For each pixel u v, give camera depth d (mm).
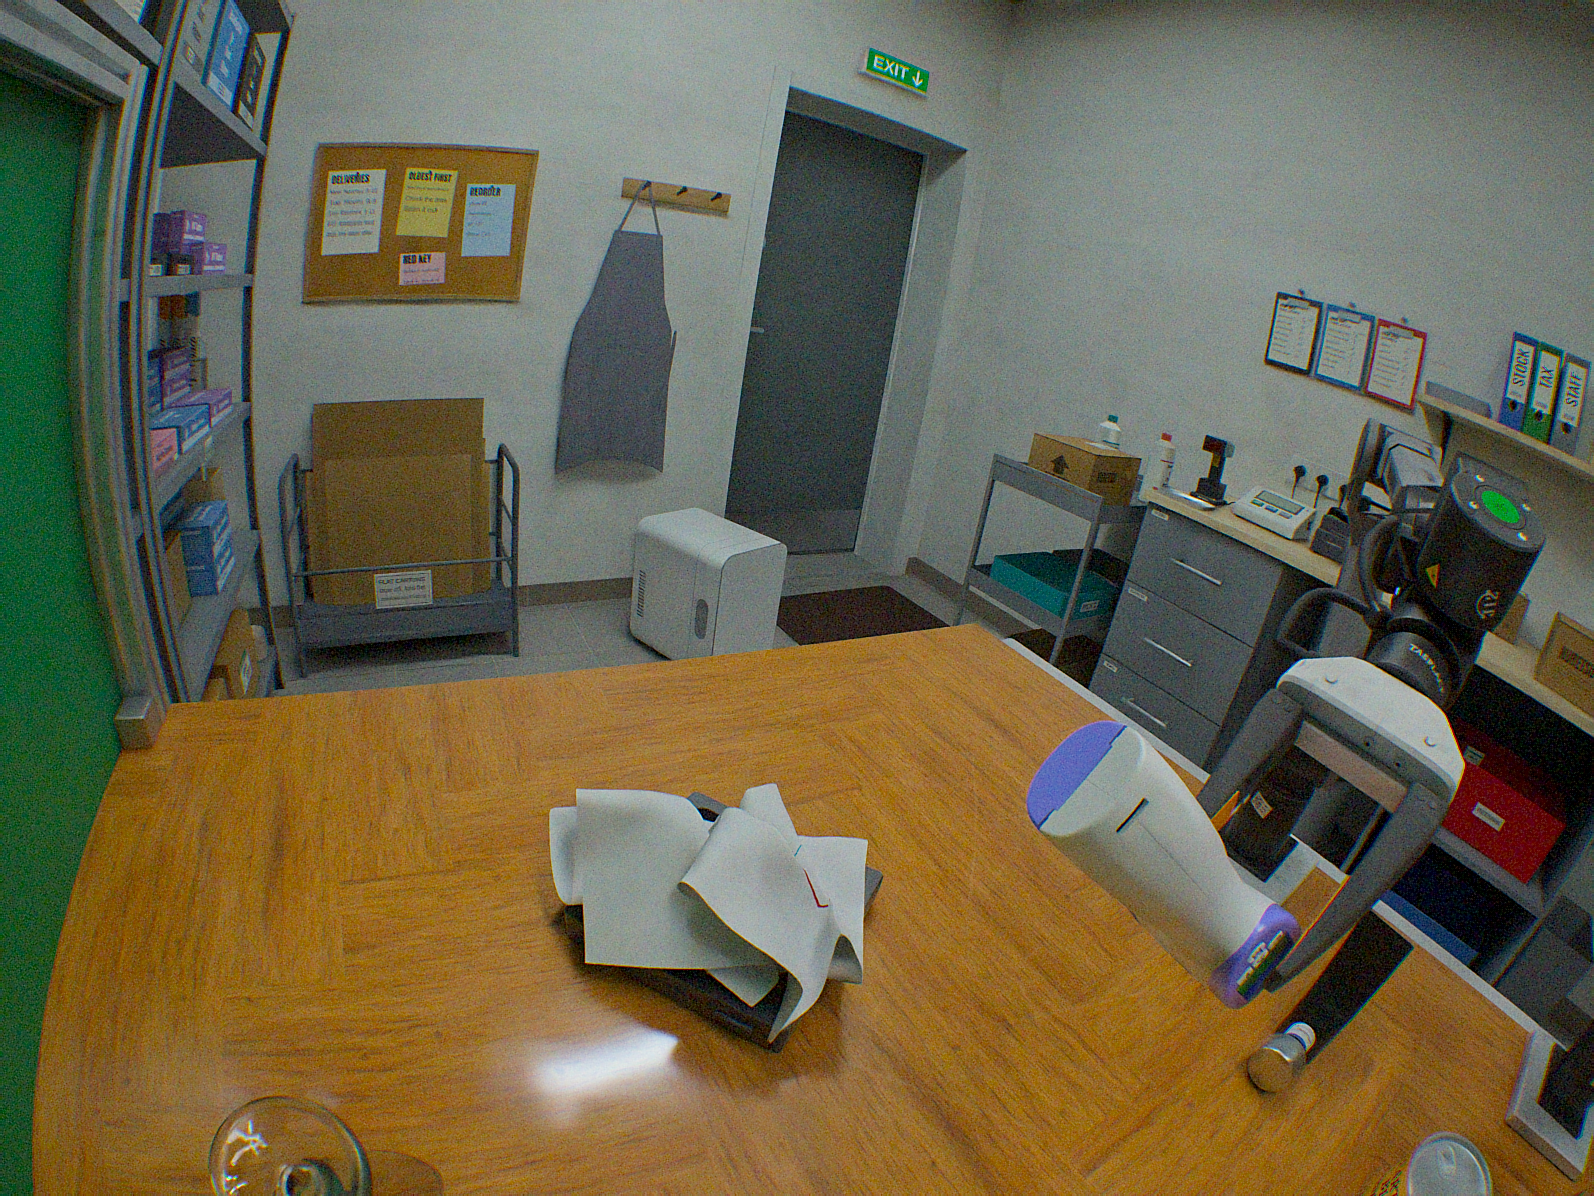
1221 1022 397
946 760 702
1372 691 237
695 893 382
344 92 1466
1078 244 2425
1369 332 1510
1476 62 900
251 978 312
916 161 2866
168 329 1331
